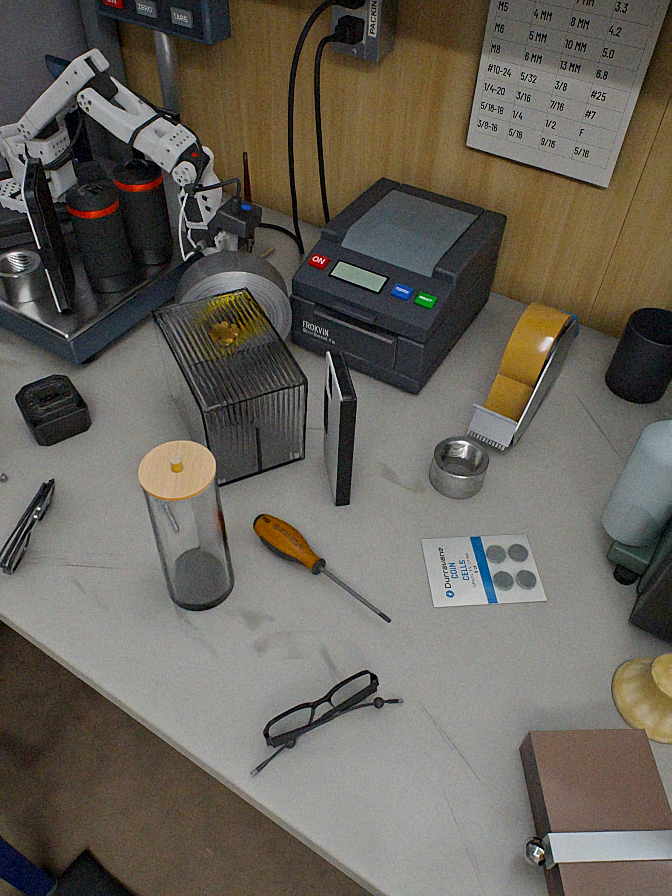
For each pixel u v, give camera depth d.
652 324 0.937
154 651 0.683
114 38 1.181
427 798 0.602
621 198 0.913
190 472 0.596
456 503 0.818
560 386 0.961
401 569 0.755
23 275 0.893
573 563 0.768
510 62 0.867
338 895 1.305
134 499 0.806
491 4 0.838
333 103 1.057
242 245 1.133
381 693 0.662
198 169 0.858
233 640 0.693
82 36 1.193
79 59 0.812
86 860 1.317
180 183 0.856
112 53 1.190
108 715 1.514
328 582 0.741
